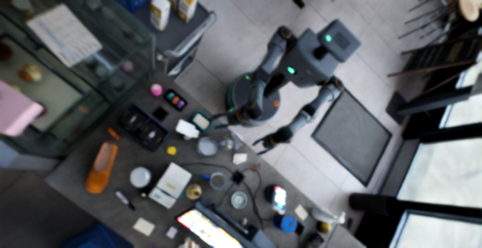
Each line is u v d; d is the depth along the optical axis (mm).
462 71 2728
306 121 1291
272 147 1196
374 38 3403
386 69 3384
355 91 3129
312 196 2676
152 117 1250
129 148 1306
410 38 3664
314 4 3131
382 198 2444
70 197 1185
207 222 1049
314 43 1443
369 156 3027
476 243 3434
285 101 2754
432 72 3418
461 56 2756
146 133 1242
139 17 1496
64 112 1073
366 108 3137
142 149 1327
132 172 1203
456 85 3121
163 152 1361
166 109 1403
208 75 2495
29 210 1844
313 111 1326
